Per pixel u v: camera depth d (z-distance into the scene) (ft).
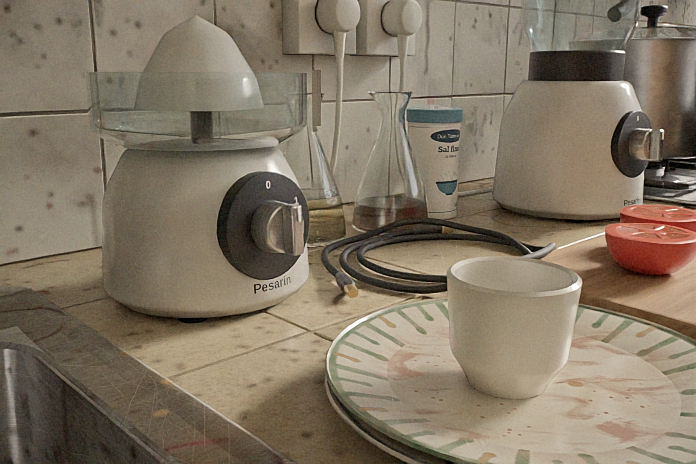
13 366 1.383
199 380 1.203
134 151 1.491
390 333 1.253
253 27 2.304
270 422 1.061
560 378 1.104
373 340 1.215
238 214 1.406
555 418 0.978
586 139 2.342
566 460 0.850
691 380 1.073
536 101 2.429
